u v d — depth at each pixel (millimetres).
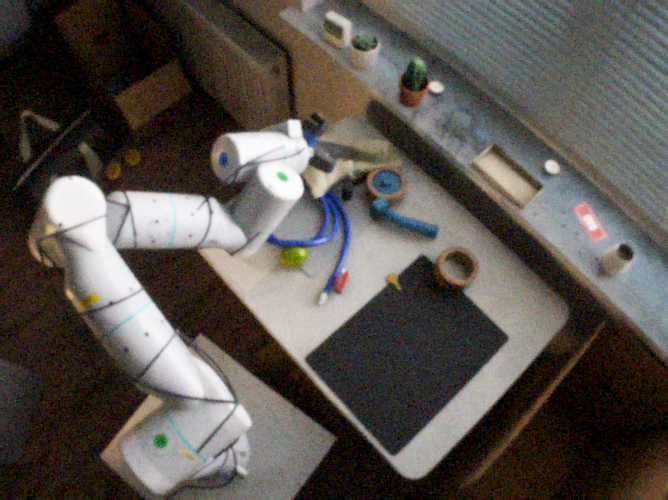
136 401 1759
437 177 1447
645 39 757
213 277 1964
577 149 1048
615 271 1055
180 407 755
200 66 1987
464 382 1111
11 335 1836
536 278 1221
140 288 768
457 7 1042
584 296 1244
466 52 1124
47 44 2487
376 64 1331
